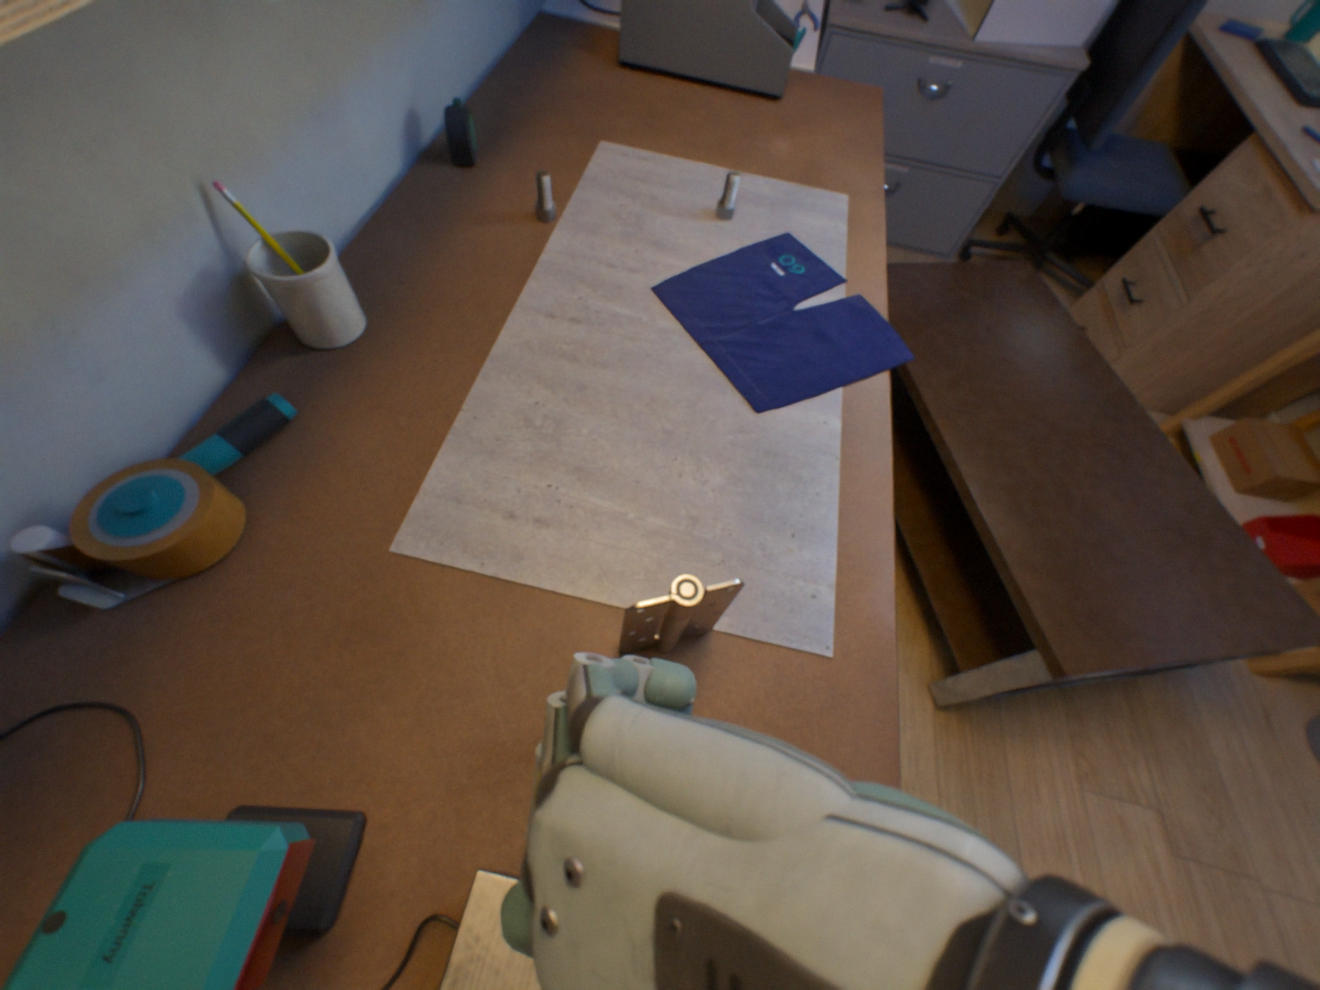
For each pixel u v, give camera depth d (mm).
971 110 1917
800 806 102
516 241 756
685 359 670
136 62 461
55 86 416
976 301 1542
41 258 426
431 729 437
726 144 947
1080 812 1298
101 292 468
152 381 524
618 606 503
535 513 543
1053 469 1252
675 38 990
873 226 864
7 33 208
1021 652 1313
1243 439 1733
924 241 2337
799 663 495
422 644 470
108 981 233
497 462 568
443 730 438
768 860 99
